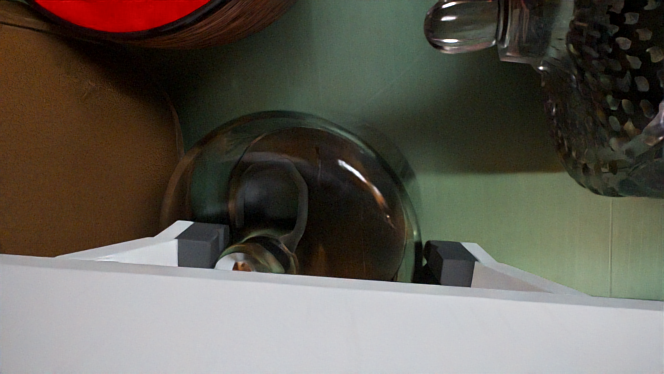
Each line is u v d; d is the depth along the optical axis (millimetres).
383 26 137
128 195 119
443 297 52
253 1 89
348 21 140
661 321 50
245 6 89
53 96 96
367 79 142
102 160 110
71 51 105
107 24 109
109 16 115
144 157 125
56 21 94
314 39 144
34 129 92
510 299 53
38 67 94
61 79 99
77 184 102
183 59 161
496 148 135
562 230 134
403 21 135
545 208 134
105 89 112
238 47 153
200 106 163
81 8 109
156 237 88
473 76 132
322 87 147
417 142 142
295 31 146
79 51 108
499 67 129
